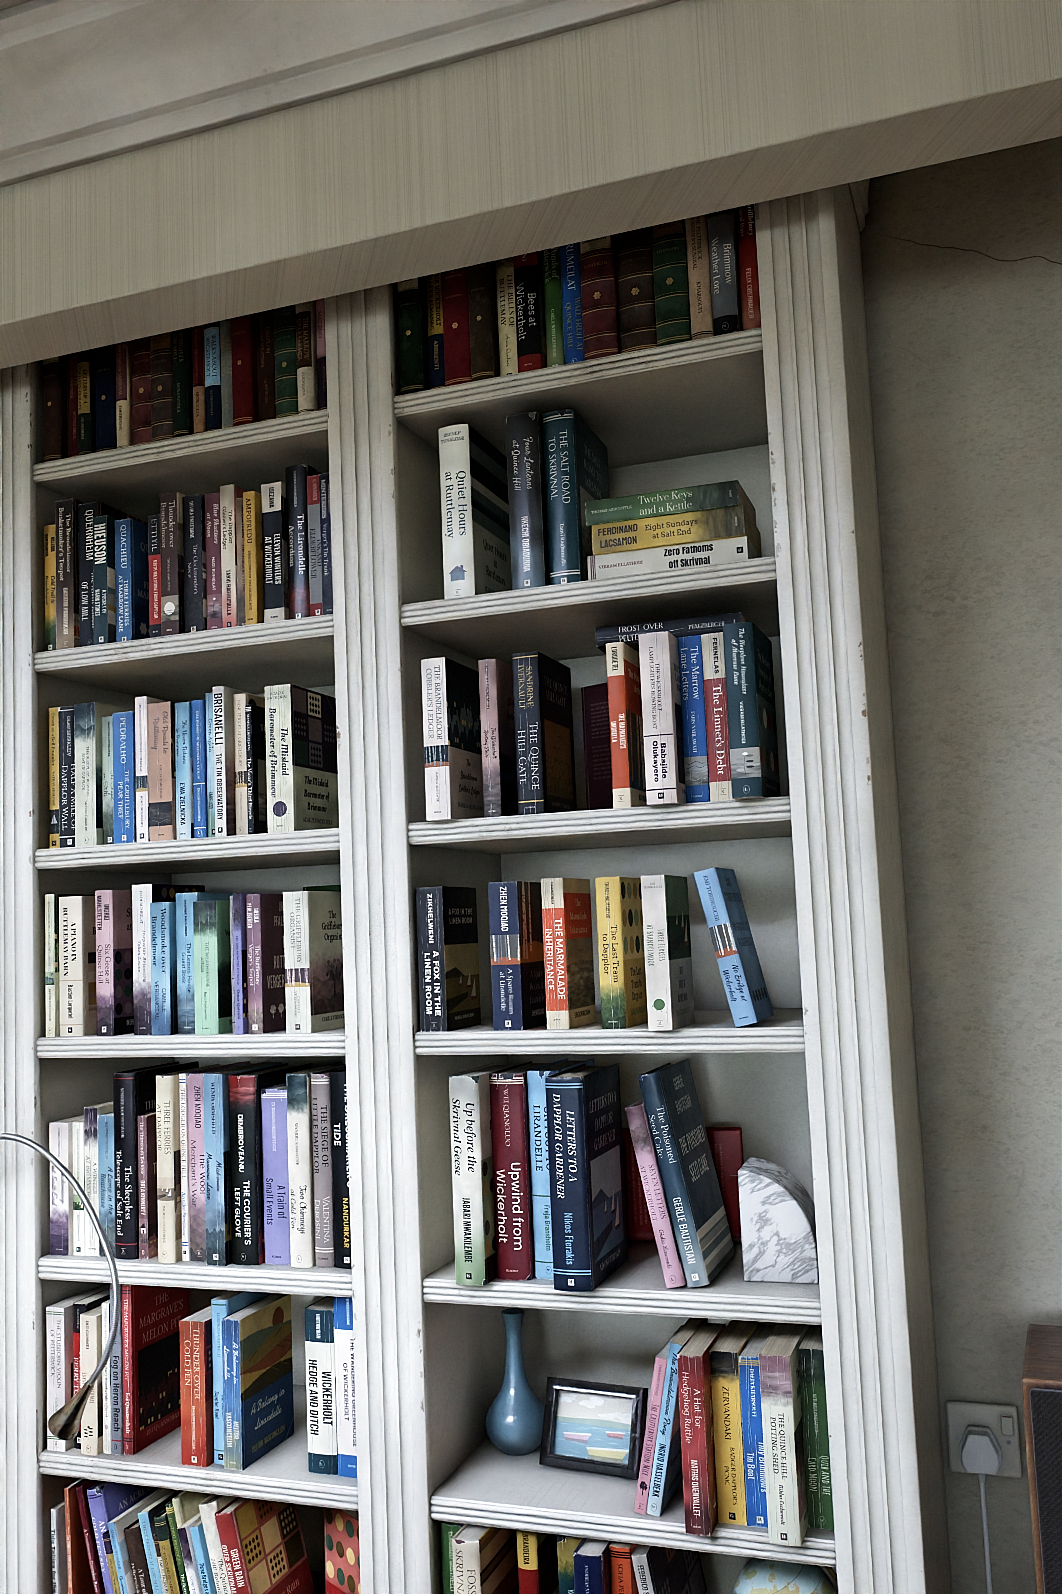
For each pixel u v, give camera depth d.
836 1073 1.477
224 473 1.919
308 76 1.565
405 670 1.712
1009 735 1.764
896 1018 1.556
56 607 1.907
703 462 1.921
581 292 1.671
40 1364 1.808
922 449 1.830
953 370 1.824
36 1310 1.808
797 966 1.822
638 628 1.625
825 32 1.373
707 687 1.586
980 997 1.751
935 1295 1.742
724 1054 1.846
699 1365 1.489
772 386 1.559
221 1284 1.720
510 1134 1.620
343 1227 1.699
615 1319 1.869
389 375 1.731
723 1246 1.630
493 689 1.682
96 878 1.993
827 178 1.452
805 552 1.531
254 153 1.599
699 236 1.622
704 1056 1.855
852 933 1.483
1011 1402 1.702
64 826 1.883
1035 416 1.783
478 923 1.880
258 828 1.797
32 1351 1.801
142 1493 1.861
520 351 1.694
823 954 1.494
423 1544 1.595
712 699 1.582
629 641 1.628
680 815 1.563
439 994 1.661
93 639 1.894
